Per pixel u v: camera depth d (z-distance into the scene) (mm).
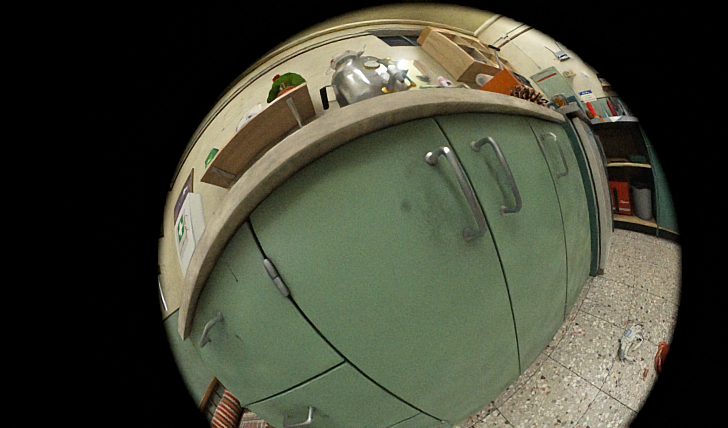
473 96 140
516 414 332
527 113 198
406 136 155
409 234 182
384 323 194
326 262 157
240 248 111
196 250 55
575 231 347
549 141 246
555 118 222
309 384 172
